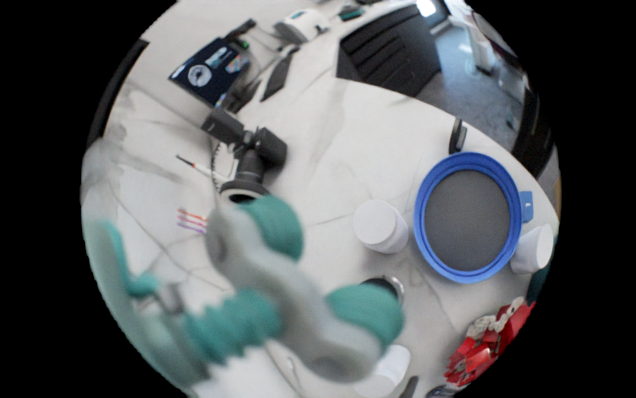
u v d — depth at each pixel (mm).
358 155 345
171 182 477
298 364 238
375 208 191
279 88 681
